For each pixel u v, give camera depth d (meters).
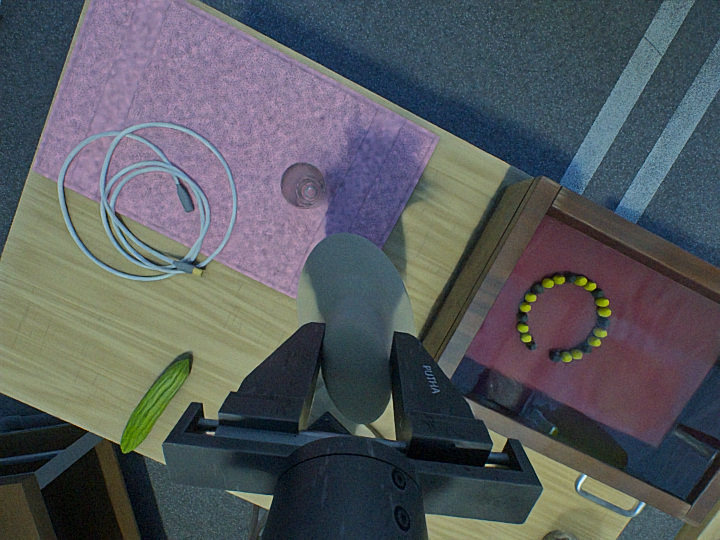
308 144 0.410
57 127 0.410
